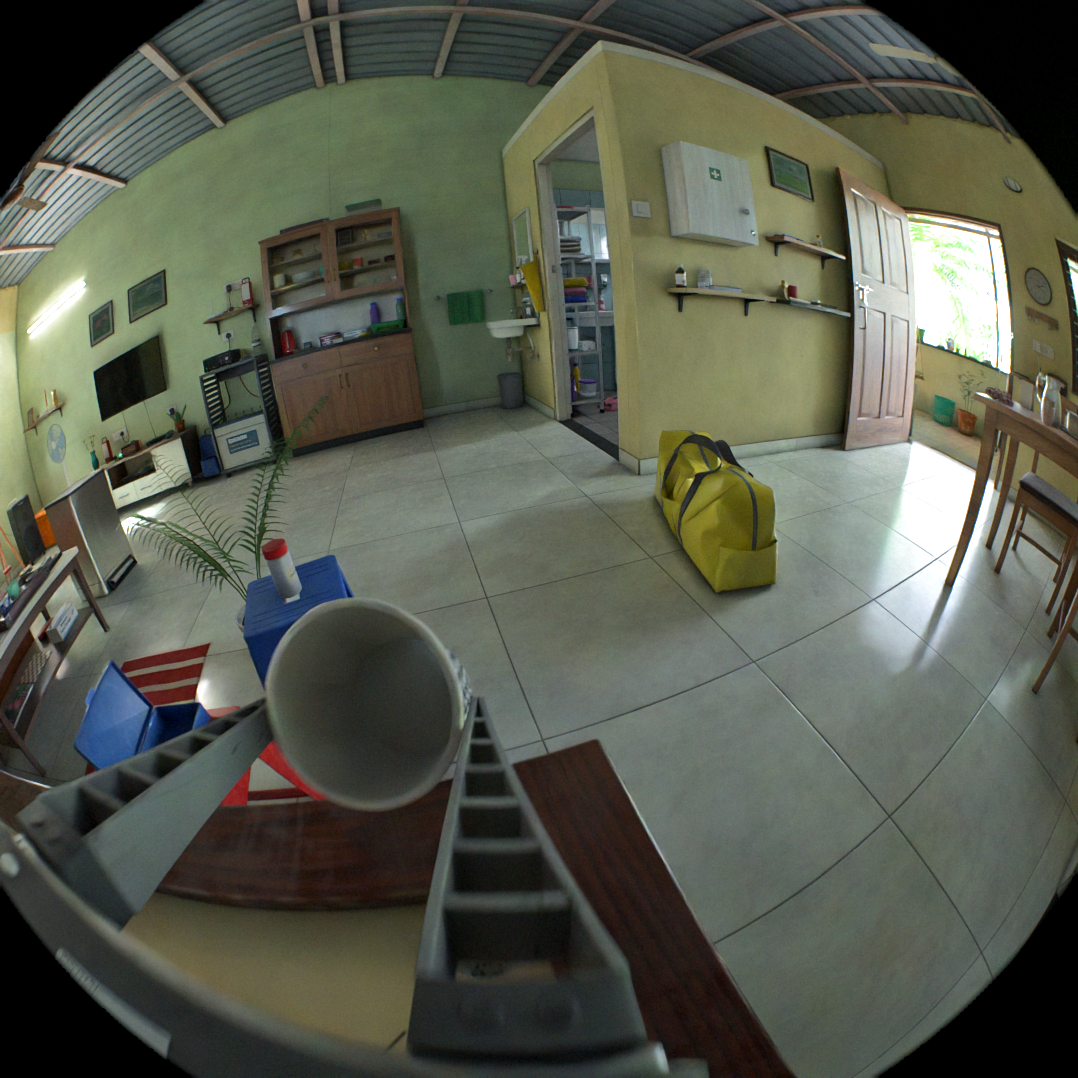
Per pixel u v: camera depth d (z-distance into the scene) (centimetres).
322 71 171.0
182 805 6.2
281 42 95.8
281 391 304.6
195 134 165.5
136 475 293.1
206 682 113.6
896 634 106.1
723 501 125.4
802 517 176.7
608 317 362.0
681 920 12.9
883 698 87.6
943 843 45.2
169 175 183.5
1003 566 119.4
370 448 324.1
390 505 222.3
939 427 327.6
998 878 24.6
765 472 223.8
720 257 184.4
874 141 152.1
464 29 147.9
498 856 6.1
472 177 297.2
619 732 96.5
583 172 316.7
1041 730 49.3
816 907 48.2
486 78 239.0
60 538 139.3
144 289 237.4
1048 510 82.0
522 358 388.5
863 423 247.7
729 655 113.3
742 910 53.3
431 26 137.0
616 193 165.6
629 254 176.5
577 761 21.5
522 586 151.5
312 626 12.3
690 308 194.4
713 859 64.8
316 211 272.3
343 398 324.5
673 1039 7.5
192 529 228.4
